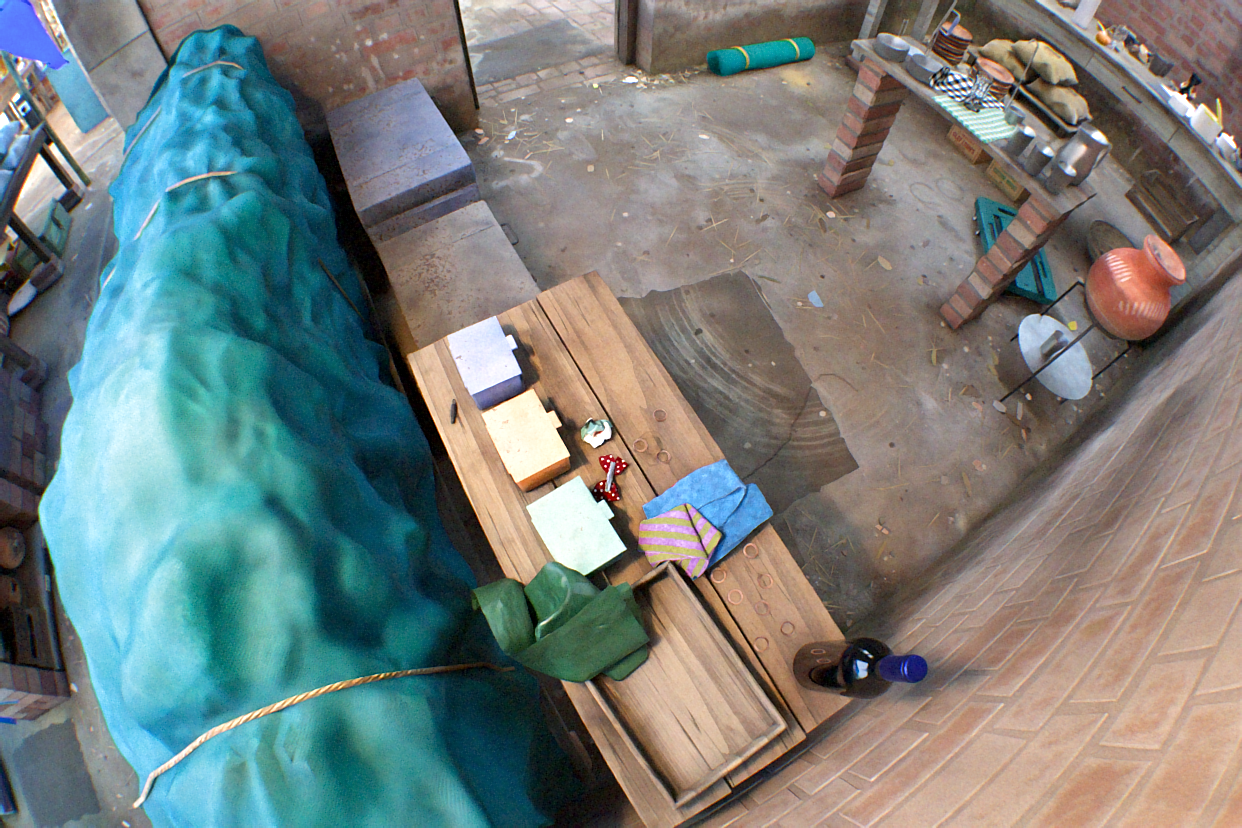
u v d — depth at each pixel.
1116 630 0.445
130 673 0.378
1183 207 2.245
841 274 1.979
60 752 1.055
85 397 0.539
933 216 2.167
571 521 0.748
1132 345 1.940
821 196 2.167
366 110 1.732
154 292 0.610
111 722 0.511
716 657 0.728
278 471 0.595
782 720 0.664
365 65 1.748
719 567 0.791
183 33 1.167
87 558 0.456
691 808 0.646
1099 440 1.273
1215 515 0.429
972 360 1.840
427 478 1.355
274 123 1.213
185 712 0.407
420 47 1.812
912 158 2.348
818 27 2.692
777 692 0.716
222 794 0.362
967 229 2.150
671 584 0.771
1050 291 1.899
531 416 0.813
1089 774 0.286
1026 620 0.668
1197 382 0.879
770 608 0.766
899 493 1.613
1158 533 0.537
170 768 0.438
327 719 0.472
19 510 1.277
